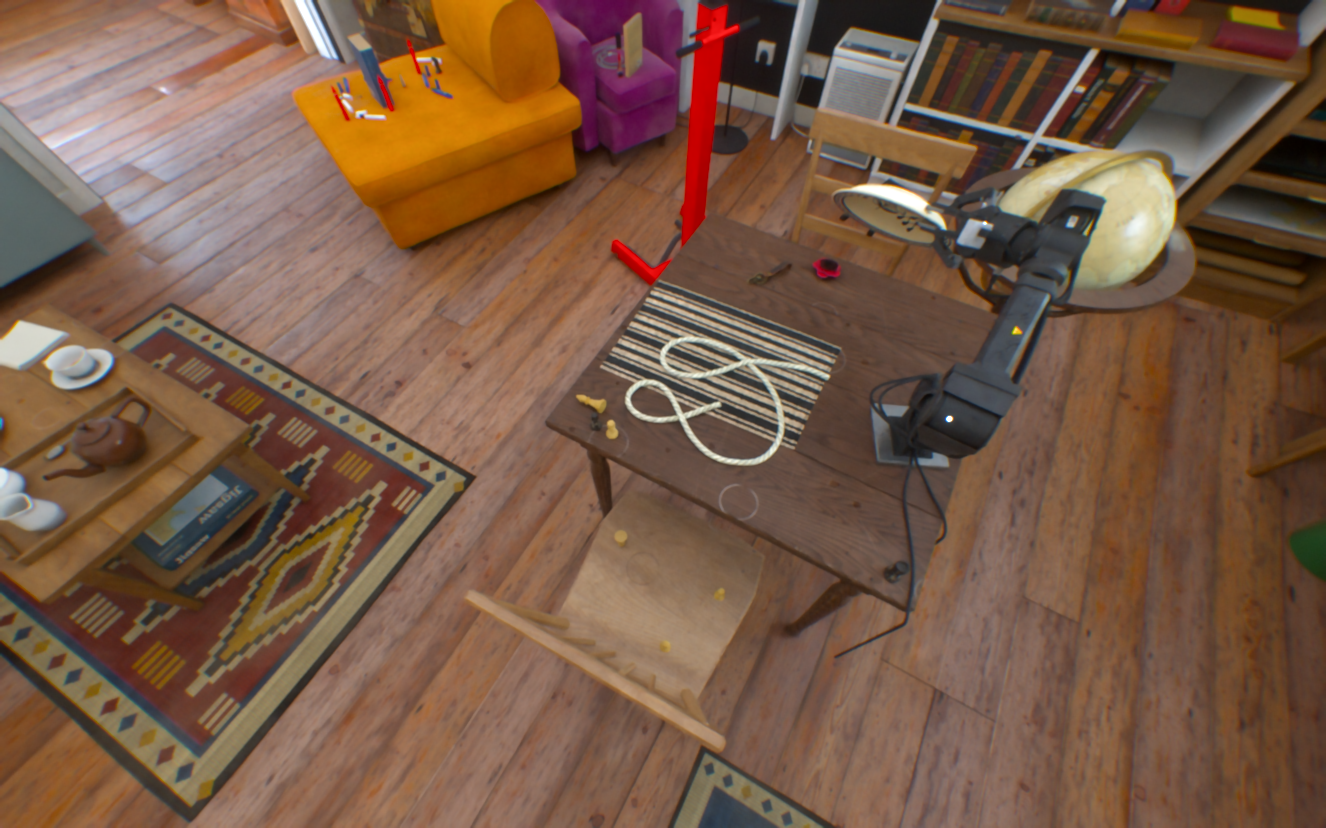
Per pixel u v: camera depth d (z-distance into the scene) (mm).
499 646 1604
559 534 1784
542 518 1813
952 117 2299
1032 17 1971
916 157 1442
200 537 1607
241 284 2393
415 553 1753
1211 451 1924
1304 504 1821
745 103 3074
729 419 1131
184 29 3573
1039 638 1604
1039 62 2042
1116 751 1460
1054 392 2061
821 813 1388
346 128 2234
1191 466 1894
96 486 1374
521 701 1527
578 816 1388
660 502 1353
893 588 951
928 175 2518
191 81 3256
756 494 1047
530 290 2361
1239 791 1420
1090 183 1182
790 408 1144
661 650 1168
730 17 2798
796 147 2898
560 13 2488
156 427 1463
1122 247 1182
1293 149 1970
